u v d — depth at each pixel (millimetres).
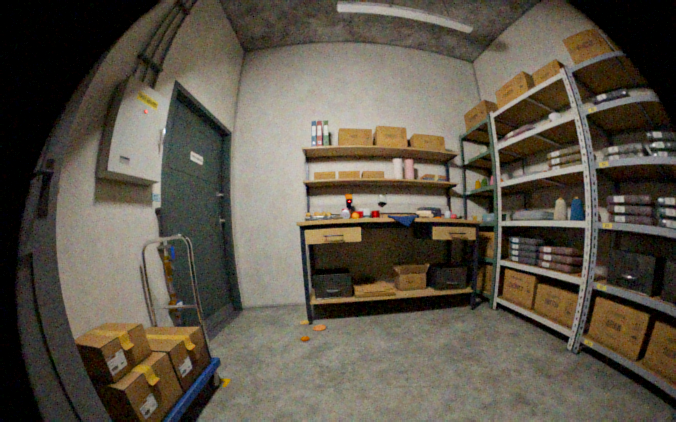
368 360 1362
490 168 2402
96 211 539
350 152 2116
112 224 661
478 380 1062
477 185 2281
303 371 1248
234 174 2105
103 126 417
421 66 2027
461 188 2462
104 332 493
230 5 811
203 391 979
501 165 2188
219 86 1433
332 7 1213
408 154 2194
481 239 2293
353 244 2460
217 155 1833
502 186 1821
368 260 2521
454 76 2094
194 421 756
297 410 925
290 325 1943
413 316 2064
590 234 956
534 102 1193
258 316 2175
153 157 796
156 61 547
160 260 1078
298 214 2311
